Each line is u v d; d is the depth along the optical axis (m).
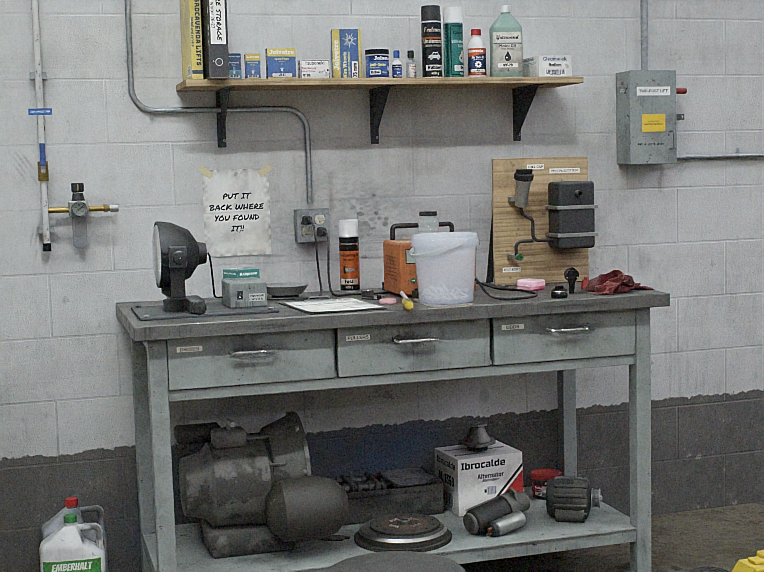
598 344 3.682
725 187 4.443
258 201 3.951
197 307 3.391
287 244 3.994
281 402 4.034
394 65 3.904
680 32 4.337
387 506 3.926
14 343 3.773
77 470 3.862
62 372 3.823
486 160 4.168
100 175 3.805
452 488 3.986
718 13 4.375
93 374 3.851
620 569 3.891
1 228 3.733
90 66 3.768
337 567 2.627
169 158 3.861
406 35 4.049
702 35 4.364
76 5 3.740
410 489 3.943
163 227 3.447
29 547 3.839
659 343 4.419
